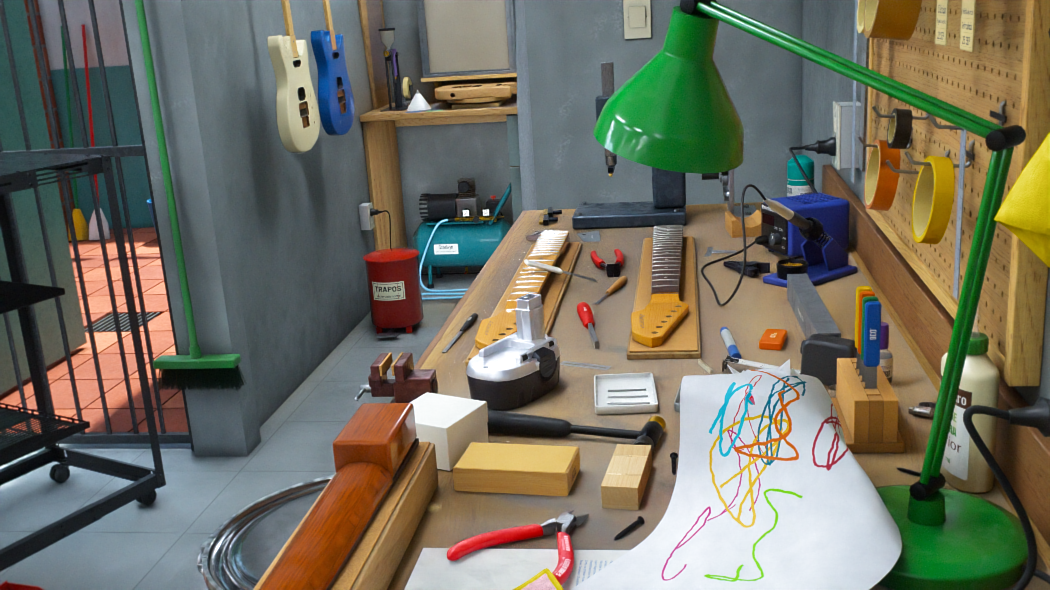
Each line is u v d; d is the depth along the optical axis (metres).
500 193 5.499
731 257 1.957
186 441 3.551
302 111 3.819
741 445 0.967
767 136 2.968
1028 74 0.915
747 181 3.010
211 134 3.270
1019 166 0.945
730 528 0.946
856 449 1.124
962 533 0.901
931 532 0.905
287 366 3.977
